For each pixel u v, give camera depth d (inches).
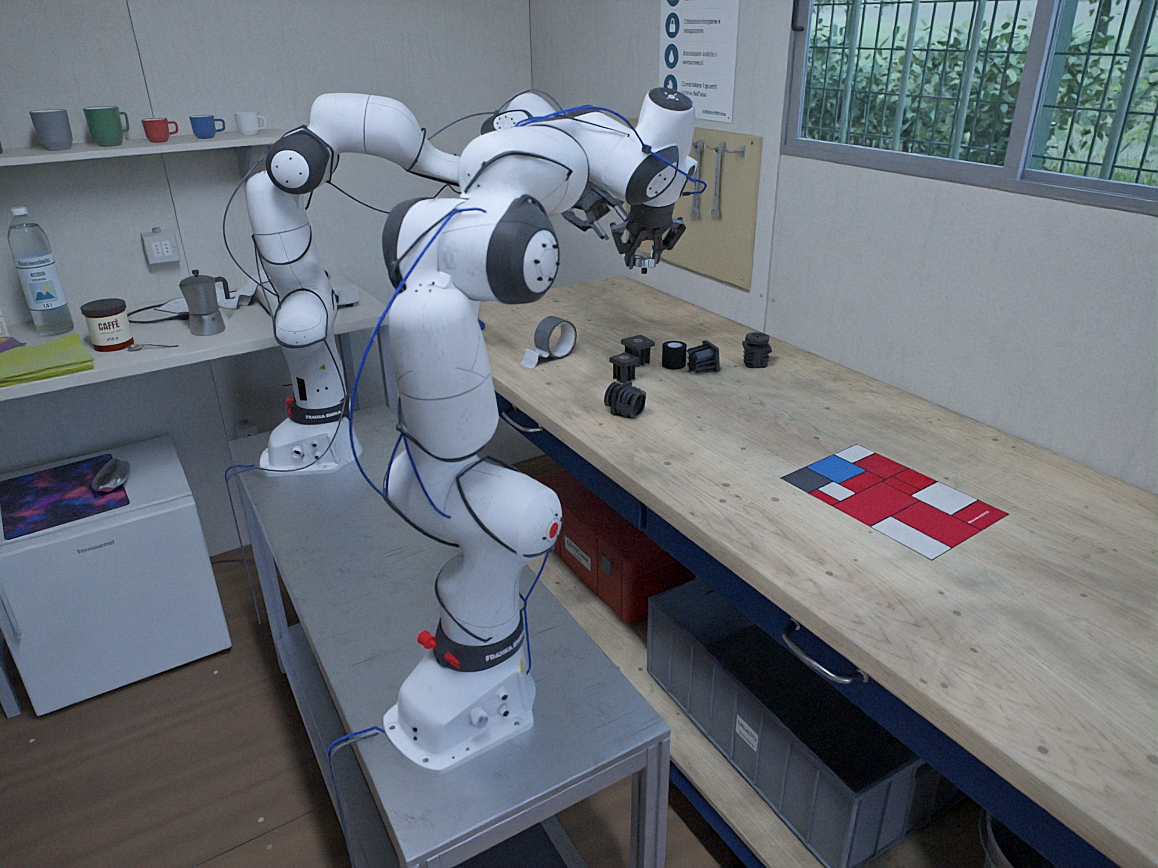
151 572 83.12
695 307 88.75
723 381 70.65
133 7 82.42
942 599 43.98
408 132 60.91
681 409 65.73
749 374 71.96
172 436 99.92
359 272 104.95
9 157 75.33
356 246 103.51
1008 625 42.05
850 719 68.78
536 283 35.01
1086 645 40.64
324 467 71.21
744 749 63.23
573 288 95.61
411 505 40.71
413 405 36.30
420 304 34.36
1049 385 57.92
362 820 65.50
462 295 35.50
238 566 106.16
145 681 87.78
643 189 47.01
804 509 52.18
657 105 46.64
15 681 88.05
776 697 71.11
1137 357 52.49
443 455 37.45
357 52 95.22
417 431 37.18
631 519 62.09
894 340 68.38
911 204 63.86
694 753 66.35
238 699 85.26
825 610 43.30
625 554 78.18
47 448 92.98
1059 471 56.05
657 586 80.40
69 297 88.70
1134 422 53.62
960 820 60.52
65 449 94.02
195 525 83.79
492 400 37.75
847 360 73.29
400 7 95.93
